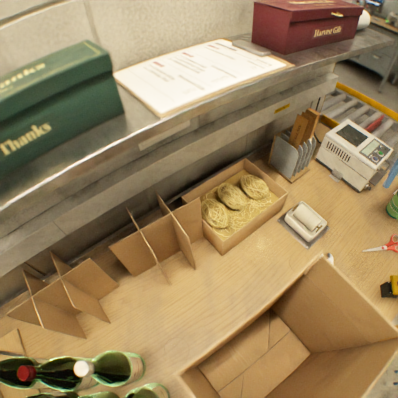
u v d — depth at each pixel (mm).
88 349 641
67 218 592
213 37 553
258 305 712
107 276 678
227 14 525
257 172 911
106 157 331
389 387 1056
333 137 912
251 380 581
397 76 3055
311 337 561
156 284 765
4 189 287
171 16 455
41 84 256
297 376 520
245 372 595
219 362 616
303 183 985
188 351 640
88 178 618
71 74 272
